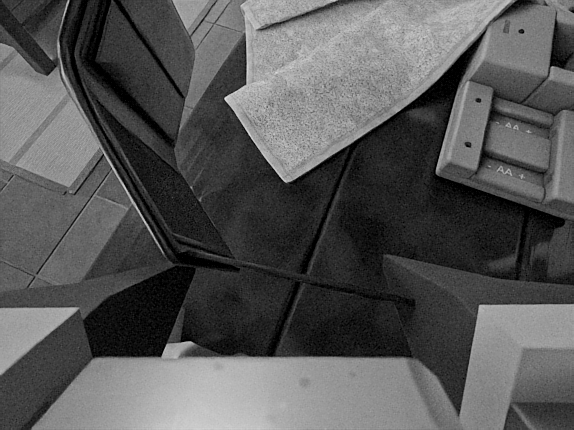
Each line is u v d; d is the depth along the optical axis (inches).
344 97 10.55
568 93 9.35
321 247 9.04
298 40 11.87
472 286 2.71
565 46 10.65
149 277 3.33
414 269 3.49
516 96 10.05
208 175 9.86
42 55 46.88
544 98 9.76
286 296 8.53
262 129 10.16
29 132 44.86
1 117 45.76
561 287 2.62
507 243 9.15
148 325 3.29
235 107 10.12
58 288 2.92
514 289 2.59
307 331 8.20
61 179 42.15
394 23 11.62
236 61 11.64
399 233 9.22
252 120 10.12
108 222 40.15
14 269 37.80
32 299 2.60
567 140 9.23
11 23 41.73
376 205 9.55
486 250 9.06
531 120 9.98
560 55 10.94
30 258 38.30
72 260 38.29
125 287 2.91
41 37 51.75
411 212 9.48
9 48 50.77
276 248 9.01
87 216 40.42
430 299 2.97
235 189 9.69
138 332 3.08
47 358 1.99
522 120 10.12
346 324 8.27
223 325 8.23
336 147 10.13
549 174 9.09
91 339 2.40
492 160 9.63
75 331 2.24
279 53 11.61
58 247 38.99
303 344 8.08
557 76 9.15
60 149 43.87
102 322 2.53
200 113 10.74
